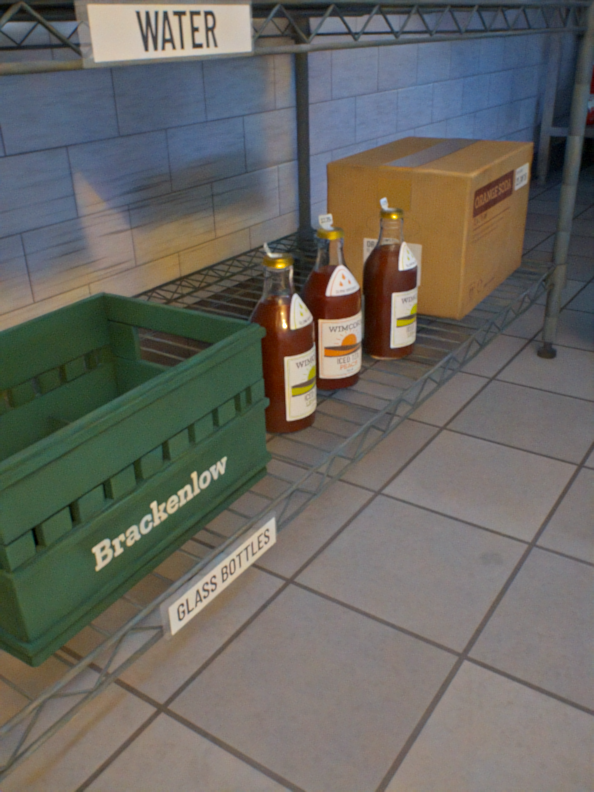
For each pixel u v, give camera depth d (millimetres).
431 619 750
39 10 495
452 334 1431
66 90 1013
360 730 634
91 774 604
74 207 1069
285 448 1062
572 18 2724
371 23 1609
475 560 830
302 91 1393
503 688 670
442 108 1995
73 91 1023
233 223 1375
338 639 729
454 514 908
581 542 853
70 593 493
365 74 1636
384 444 1064
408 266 862
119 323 701
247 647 723
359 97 1637
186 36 428
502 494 944
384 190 1001
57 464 458
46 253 1047
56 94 1002
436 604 769
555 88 2550
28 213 1008
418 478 982
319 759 610
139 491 526
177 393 543
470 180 940
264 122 1383
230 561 596
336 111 1574
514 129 2488
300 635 735
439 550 847
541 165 2673
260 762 609
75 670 483
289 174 1486
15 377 633
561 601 768
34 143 991
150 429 526
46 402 668
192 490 586
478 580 800
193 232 1290
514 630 733
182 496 575
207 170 1284
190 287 1193
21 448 656
